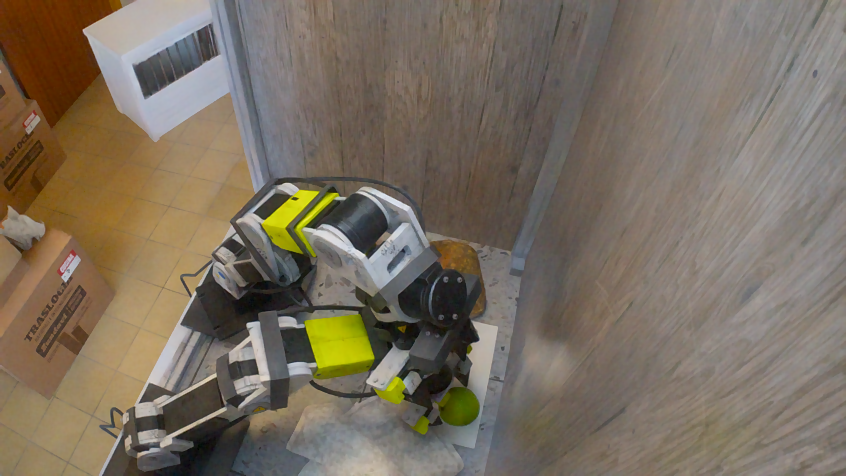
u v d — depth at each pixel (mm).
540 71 719
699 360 225
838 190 140
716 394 198
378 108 887
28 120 2309
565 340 526
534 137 816
